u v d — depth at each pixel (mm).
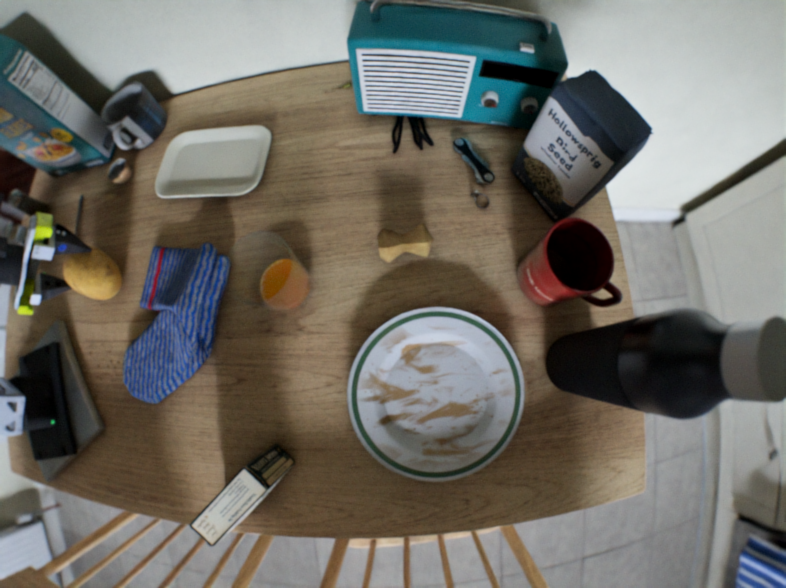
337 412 371
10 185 1310
